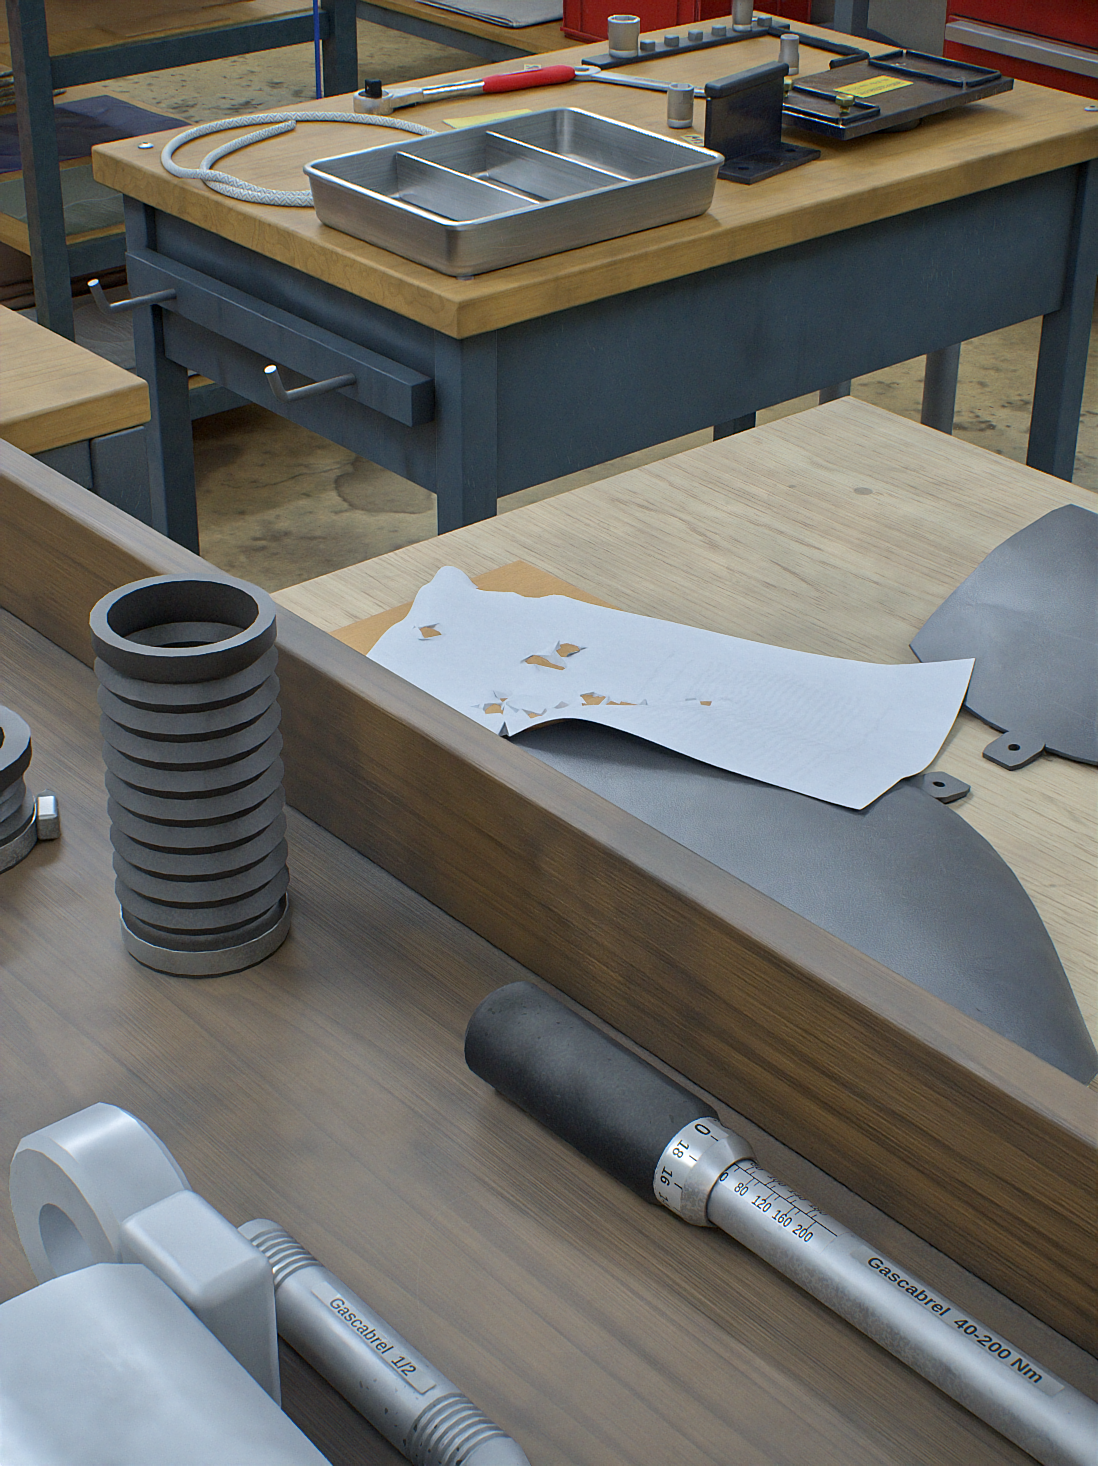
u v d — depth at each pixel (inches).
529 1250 27.86
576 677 48.50
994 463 58.65
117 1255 24.14
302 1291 26.05
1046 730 46.49
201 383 131.98
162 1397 21.14
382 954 32.96
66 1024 31.51
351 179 65.91
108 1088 30.37
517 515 55.74
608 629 50.37
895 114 71.91
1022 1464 25.10
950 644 48.97
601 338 65.50
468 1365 26.25
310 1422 25.51
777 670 48.99
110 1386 21.21
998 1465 25.08
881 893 39.02
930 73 75.88
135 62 120.76
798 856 40.02
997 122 74.85
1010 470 58.29
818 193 68.30
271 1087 30.42
